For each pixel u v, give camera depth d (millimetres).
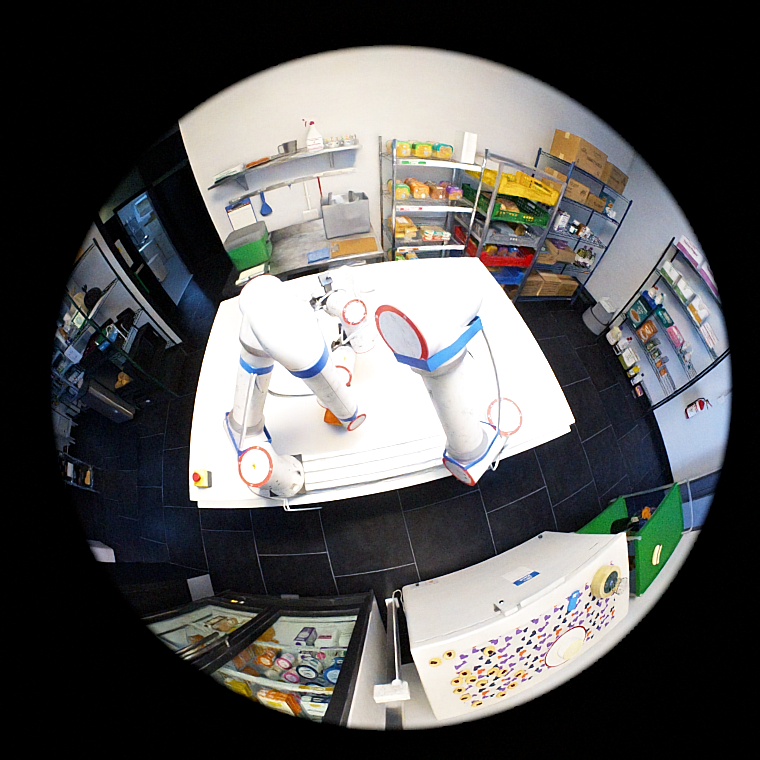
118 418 1569
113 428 1647
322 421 870
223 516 1414
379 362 990
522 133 922
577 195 1115
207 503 694
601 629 359
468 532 1429
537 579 733
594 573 556
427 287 339
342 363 691
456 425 476
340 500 1545
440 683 384
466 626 578
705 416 830
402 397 916
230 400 905
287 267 1363
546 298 2579
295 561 1312
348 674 336
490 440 579
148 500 1343
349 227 1473
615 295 2027
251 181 1062
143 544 1091
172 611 441
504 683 329
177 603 610
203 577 1015
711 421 728
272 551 1331
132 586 354
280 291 393
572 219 1737
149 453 1578
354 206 1324
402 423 869
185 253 2670
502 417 606
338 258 1383
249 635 501
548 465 1626
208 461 773
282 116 682
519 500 1514
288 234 1569
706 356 780
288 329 357
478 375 964
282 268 1361
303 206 1415
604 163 716
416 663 457
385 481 772
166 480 1480
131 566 586
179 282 2995
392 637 716
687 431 1111
